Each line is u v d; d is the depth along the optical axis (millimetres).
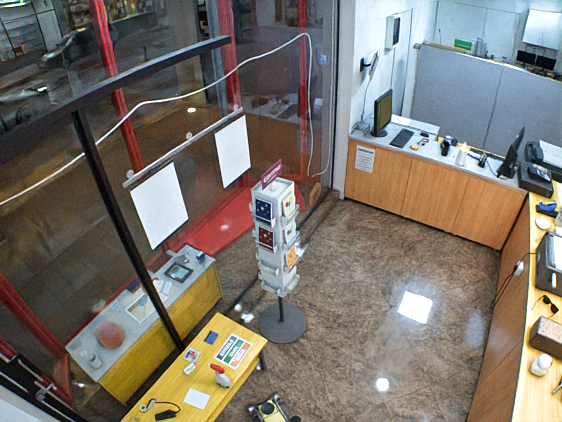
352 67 3150
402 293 3100
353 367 2571
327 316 2963
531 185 2731
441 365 2498
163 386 2044
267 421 2170
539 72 6685
